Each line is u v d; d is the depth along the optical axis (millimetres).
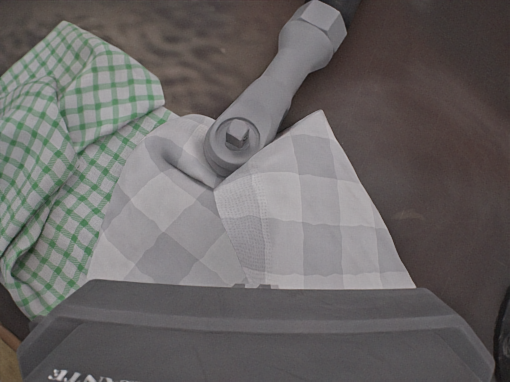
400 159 287
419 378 64
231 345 79
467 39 322
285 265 199
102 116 279
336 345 80
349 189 245
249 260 179
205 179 266
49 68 302
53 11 325
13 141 252
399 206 277
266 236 196
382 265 236
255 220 197
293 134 244
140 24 319
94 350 72
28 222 254
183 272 255
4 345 1046
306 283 205
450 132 294
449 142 292
